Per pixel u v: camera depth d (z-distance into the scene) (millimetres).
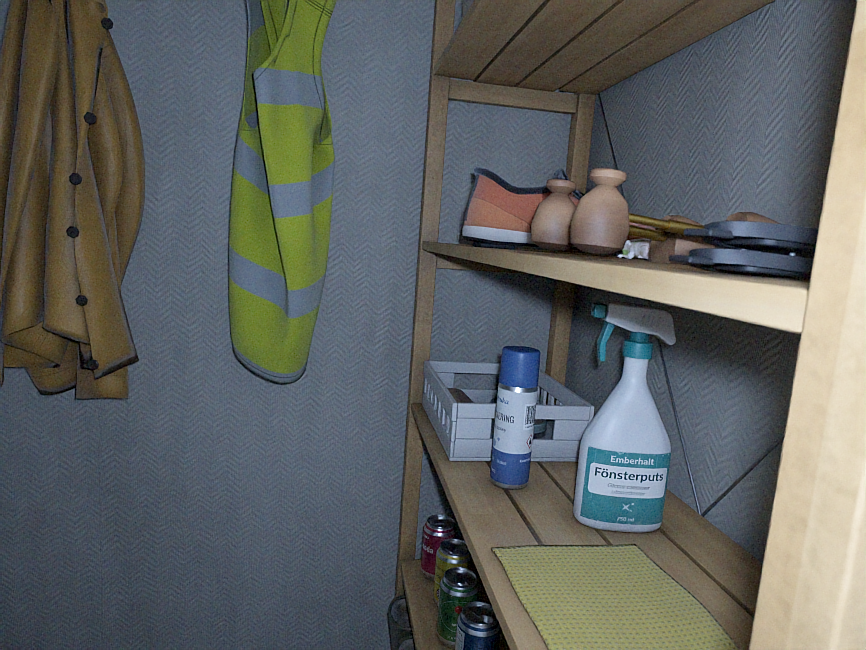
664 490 688
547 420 1065
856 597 181
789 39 666
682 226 477
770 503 661
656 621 521
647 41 822
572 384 1216
